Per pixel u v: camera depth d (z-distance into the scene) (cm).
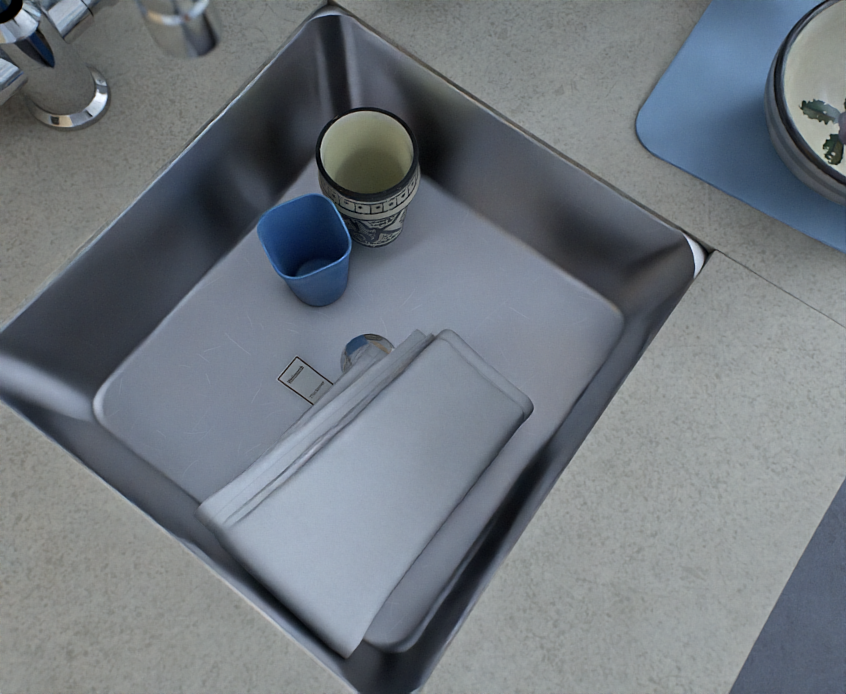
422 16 50.7
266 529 42.8
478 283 60.9
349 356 58.6
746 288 45.1
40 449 41.0
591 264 57.5
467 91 49.1
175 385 57.6
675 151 47.6
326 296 57.0
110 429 56.3
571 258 58.8
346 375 53.0
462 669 38.1
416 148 51.6
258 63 49.2
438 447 48.8
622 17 51.0
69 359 51.4
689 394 42.9
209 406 57.1
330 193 52.5
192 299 59.8
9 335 44.4
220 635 38.3
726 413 42.6
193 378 57.8
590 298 60.7
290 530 43.1
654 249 49.9
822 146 46.6
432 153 59.4
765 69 49.6
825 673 121.9
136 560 39.3
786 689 121.0
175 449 56.0
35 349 47.4
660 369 43.3
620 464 41.5
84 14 43.5
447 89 50.2
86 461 41.8
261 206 61.4
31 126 47.2
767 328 44.3
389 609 52.9
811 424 42.6
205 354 58.4
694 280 45.2
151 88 48.3
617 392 42.8
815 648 123.0
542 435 57.1
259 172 57.5
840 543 128.1
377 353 55.3
